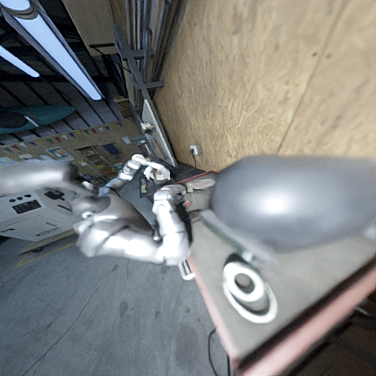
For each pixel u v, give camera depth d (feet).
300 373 0.730
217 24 0.931
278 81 0.810
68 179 0.699
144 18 1.435
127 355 1.850
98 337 2.112
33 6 1.778
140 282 2.789
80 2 2.111
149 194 2.368
